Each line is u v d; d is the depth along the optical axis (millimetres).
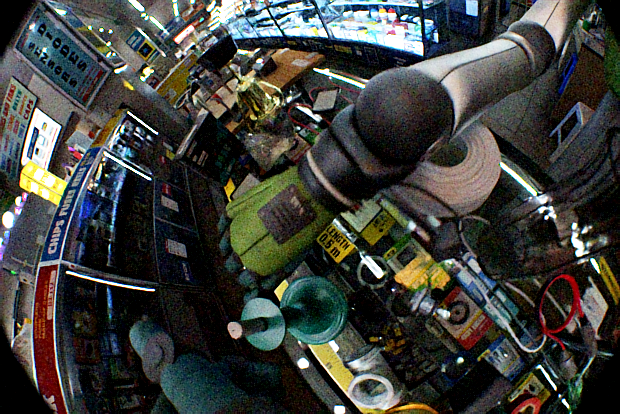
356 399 123
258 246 149
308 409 774
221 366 57
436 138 101
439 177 193
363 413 144
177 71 4153
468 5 1121
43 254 322
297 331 225
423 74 97
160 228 1296
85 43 865
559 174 294
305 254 166
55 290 285
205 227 1825
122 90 1680
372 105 108
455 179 185
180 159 321
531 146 851
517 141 922
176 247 1324
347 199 138
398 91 96
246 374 60
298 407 798
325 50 2177
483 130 187
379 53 1536
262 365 67
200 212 1964
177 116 2764
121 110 1731
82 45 829
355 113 133
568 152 244
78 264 488
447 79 103
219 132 386
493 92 106
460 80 99
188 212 1823
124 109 1777
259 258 150
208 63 276
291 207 148
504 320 130
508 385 61
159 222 1329
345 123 136
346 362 162
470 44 1442
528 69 107
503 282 151
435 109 93
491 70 100
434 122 95
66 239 477
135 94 1857
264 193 161
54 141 2448
